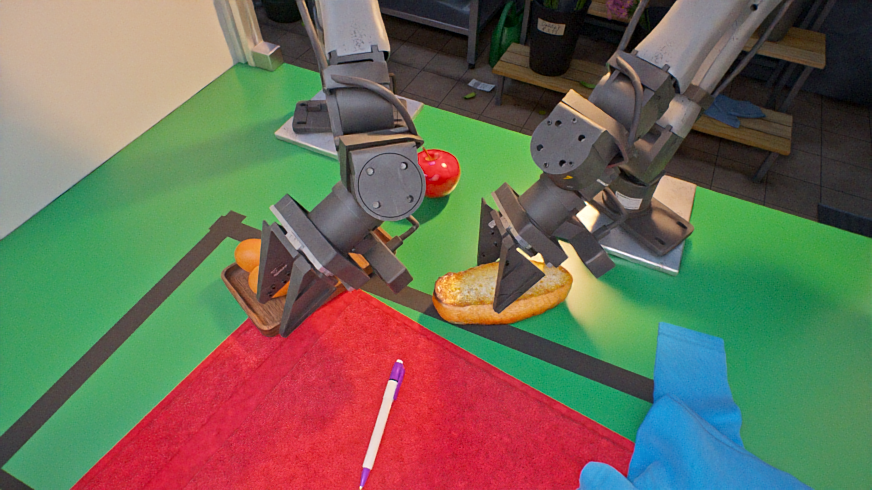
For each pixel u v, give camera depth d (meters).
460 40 2.701
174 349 0.598
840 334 0.629
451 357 0.594
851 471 0.527
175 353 0.595
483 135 0.858
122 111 0.796
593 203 0.741
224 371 0.577
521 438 0.537
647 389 0.578
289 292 0.491
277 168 0.797
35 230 0.707
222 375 0.574
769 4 0.554
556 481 0.511
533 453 0.527
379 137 0.454
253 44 0.948
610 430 0.544
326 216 0.491
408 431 0.539
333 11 0.465
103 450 0.525
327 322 0.620
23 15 0.630
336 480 0.507
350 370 0.581
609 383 0.582
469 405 0.558
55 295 0.641
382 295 0.651
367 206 0.425
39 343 0.599
